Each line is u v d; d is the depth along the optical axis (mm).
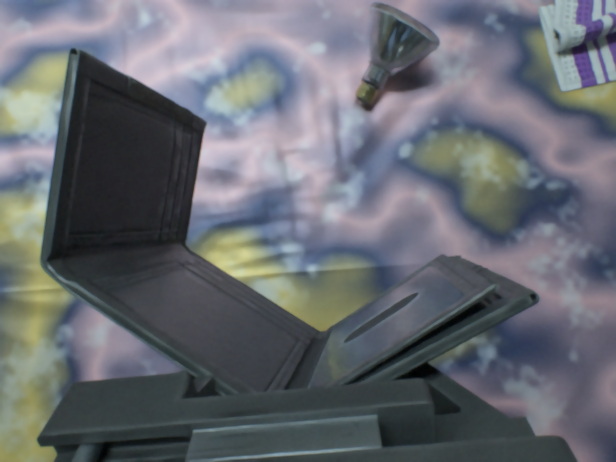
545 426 431
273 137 452
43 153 449
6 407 429
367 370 128
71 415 108
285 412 100
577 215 447
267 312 214
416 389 101
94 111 152
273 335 190
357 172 450
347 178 449
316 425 99
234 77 457
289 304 439
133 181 182
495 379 434
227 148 451
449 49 461
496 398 432
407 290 197
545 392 433
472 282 137
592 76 456
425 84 457
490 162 451
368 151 451
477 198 448
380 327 164
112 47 459
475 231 446
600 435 430
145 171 189
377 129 453
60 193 142
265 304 225
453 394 131
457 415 124
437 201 448
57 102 454
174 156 211
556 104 457
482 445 87
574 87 455
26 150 450
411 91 457
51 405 430
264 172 449
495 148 452
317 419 100
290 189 448
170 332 146
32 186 447
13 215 444
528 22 463
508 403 432
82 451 104
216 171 449
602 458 428
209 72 457
